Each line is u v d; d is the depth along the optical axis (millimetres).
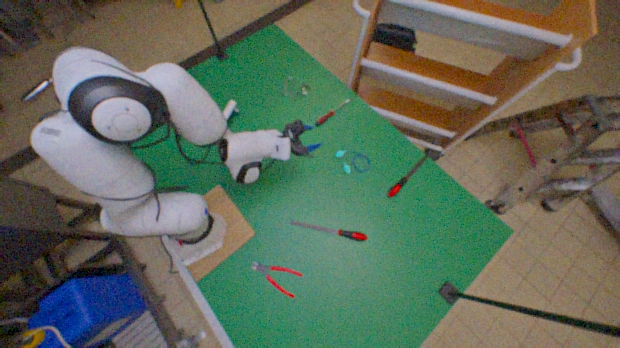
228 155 596
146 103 332
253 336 778
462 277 848
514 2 2532
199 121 456
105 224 529
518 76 1078
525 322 1399
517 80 1074
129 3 2504
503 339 1366
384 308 810
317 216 931
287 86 1182
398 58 1437
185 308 1421
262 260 868
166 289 1460
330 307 811
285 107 1133
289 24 2387
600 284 1479
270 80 1197
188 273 853
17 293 1213
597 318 1408
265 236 901
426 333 782
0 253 968
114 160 393
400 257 874
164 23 2387
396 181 989
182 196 558
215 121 487
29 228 978
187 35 2321
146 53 2227
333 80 1198
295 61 1247
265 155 668
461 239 899
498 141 1873
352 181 988
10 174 1750
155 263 1518
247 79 1199
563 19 931
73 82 300
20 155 1812
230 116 1112
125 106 309
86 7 2306
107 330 1144
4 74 2122
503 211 1566
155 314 1254
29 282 1311
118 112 306
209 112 467
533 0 2546
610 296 1453
